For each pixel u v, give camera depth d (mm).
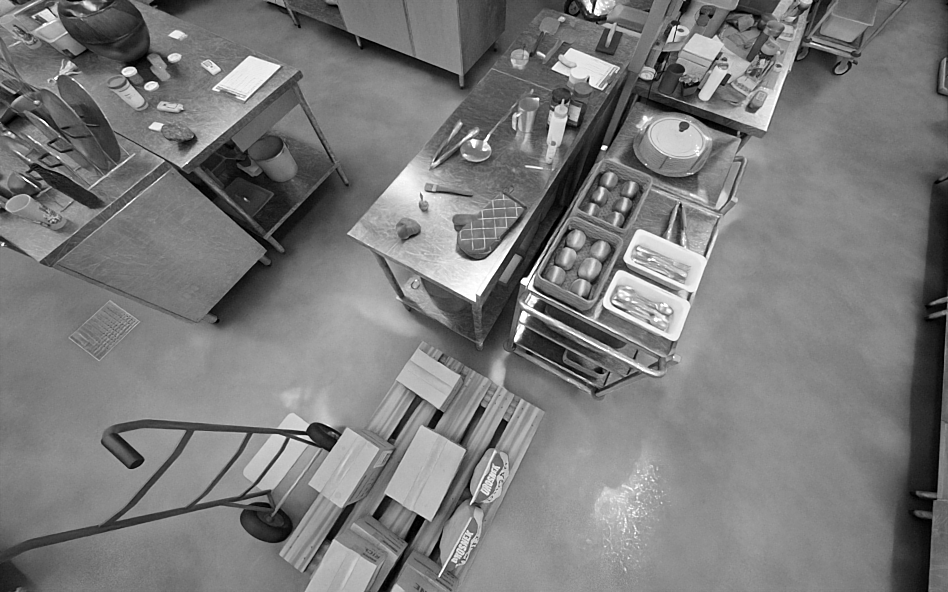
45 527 1717
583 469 1821
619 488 1786
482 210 1352
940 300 2107
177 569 1650
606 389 1609
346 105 2912
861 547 1685
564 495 1773
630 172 1349
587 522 1726
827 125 2821
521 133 1572
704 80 1612
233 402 1955
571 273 1237
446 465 1544
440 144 1545
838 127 2812
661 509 1749
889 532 1710
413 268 1296
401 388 1845
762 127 1560
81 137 1342
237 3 3500
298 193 2241
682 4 1309
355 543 1333
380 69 3096
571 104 1498
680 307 1132
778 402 1956
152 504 1757
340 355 2062
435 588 1348
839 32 2872
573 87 1455
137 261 1568
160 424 982
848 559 1666
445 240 1345
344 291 2229
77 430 1896
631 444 1869
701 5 1712
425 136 2771
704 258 1193
